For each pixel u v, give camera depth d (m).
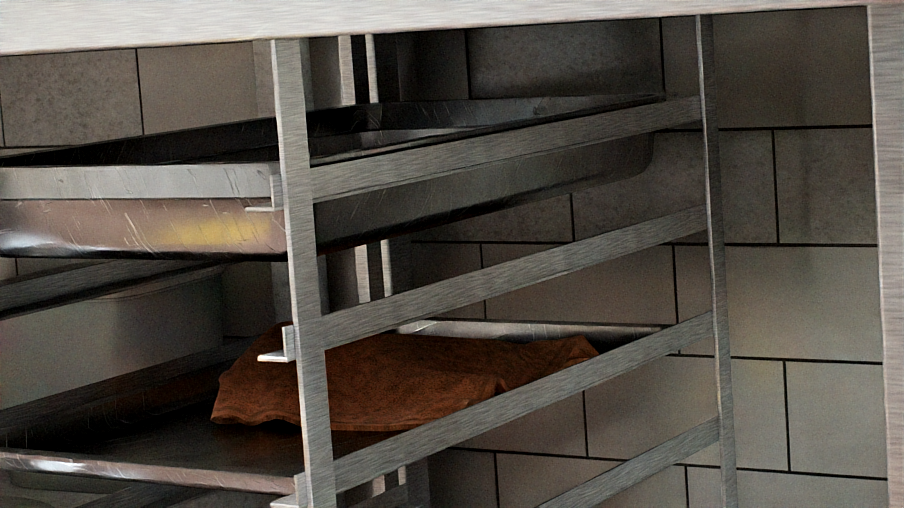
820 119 1.704
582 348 1.633
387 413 1.464
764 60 1.723
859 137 1.688
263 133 1.671
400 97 1.926
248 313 2.064
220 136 1.623
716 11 0.947
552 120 1.475
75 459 1.327
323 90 1.973
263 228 1.239
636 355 1.547
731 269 1.768
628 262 1.822
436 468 1.967
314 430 1.192
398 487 1.877
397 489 1.876
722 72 1.745
